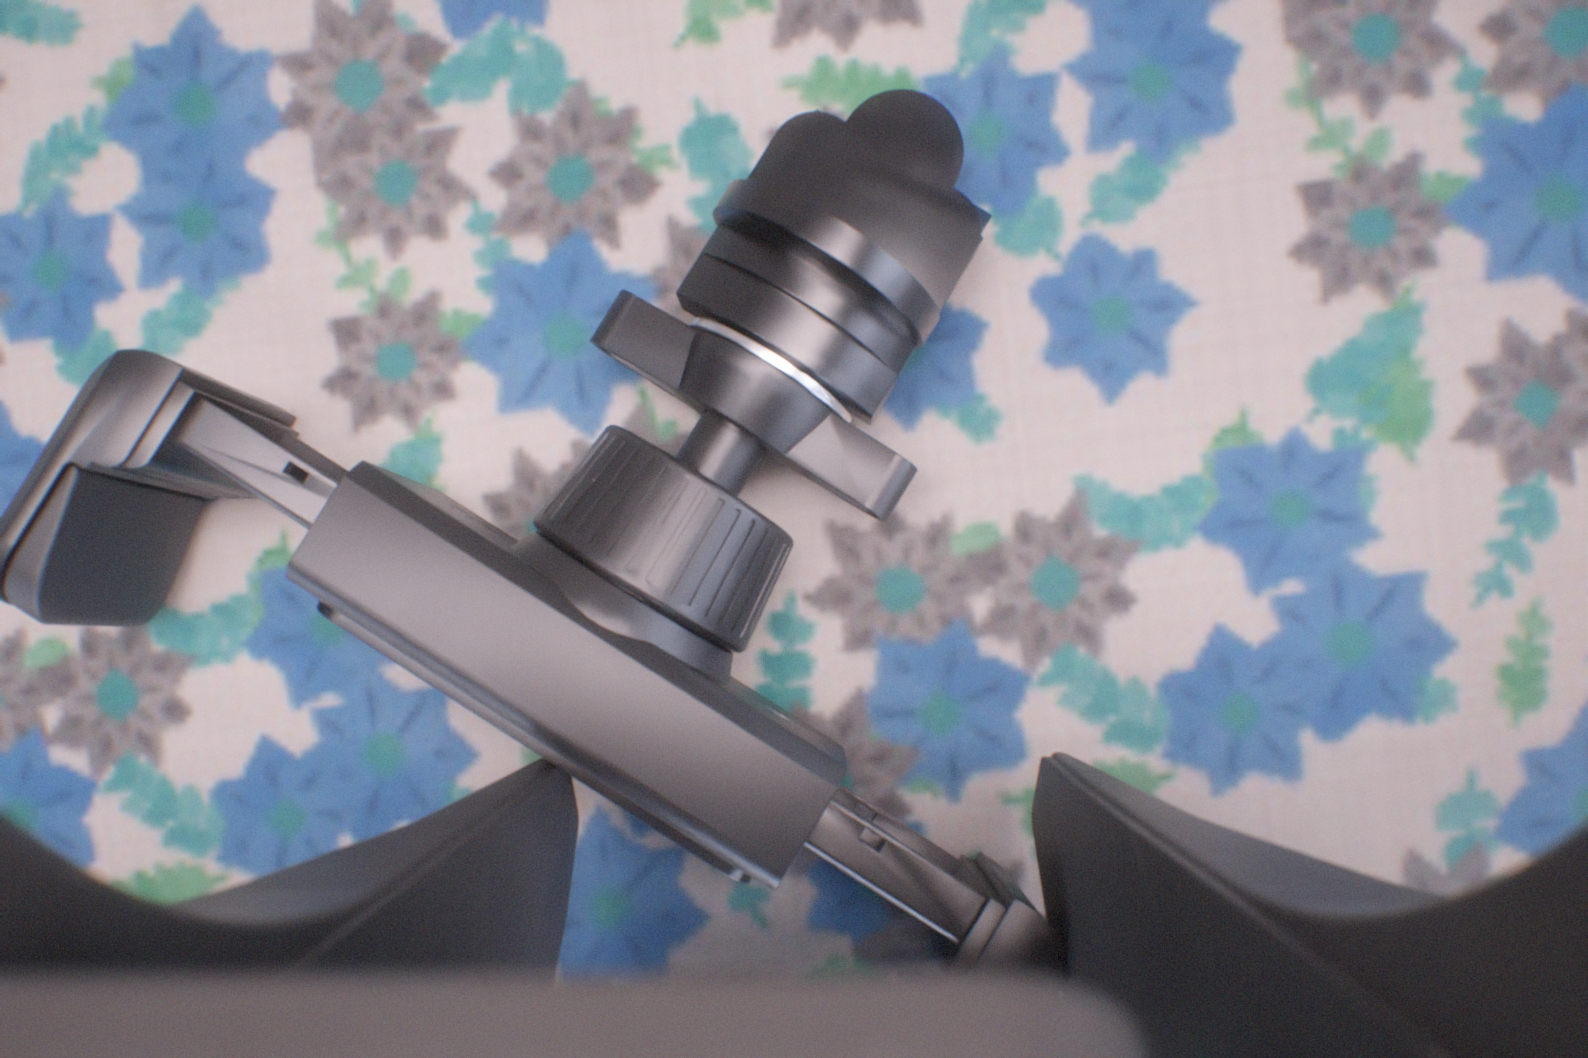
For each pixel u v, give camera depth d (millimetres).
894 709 172
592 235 174
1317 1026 78
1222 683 169
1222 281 168
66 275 179
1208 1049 98
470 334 175
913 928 173
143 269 178
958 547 171
